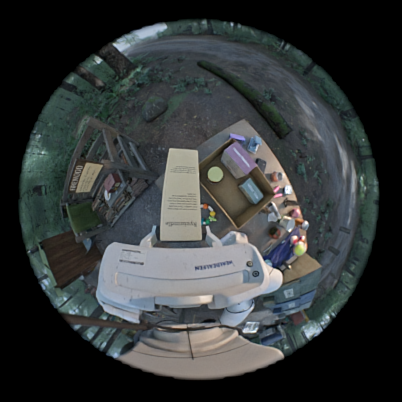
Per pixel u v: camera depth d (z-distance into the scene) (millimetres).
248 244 121
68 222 2268
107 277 55
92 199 1558
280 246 563
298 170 1294
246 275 85
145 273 75
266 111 1089
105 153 1107
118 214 1663
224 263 97
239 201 567
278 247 565
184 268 89
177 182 164
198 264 95
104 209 1524
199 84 1257
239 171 423
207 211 598
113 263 72
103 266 63
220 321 220
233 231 590
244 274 86
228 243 541
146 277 73
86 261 1408
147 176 1254
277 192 537
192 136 1470
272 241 569
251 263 95
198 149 568
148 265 84
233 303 52
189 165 183
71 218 856
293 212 487
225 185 567
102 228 1491
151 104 1147
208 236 144
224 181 566
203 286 75
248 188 483
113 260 75
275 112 991
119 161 809
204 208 566
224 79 1174
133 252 91
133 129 1566
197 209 154
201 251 109
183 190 161
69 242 1144
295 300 450
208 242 148
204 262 97
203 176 576
